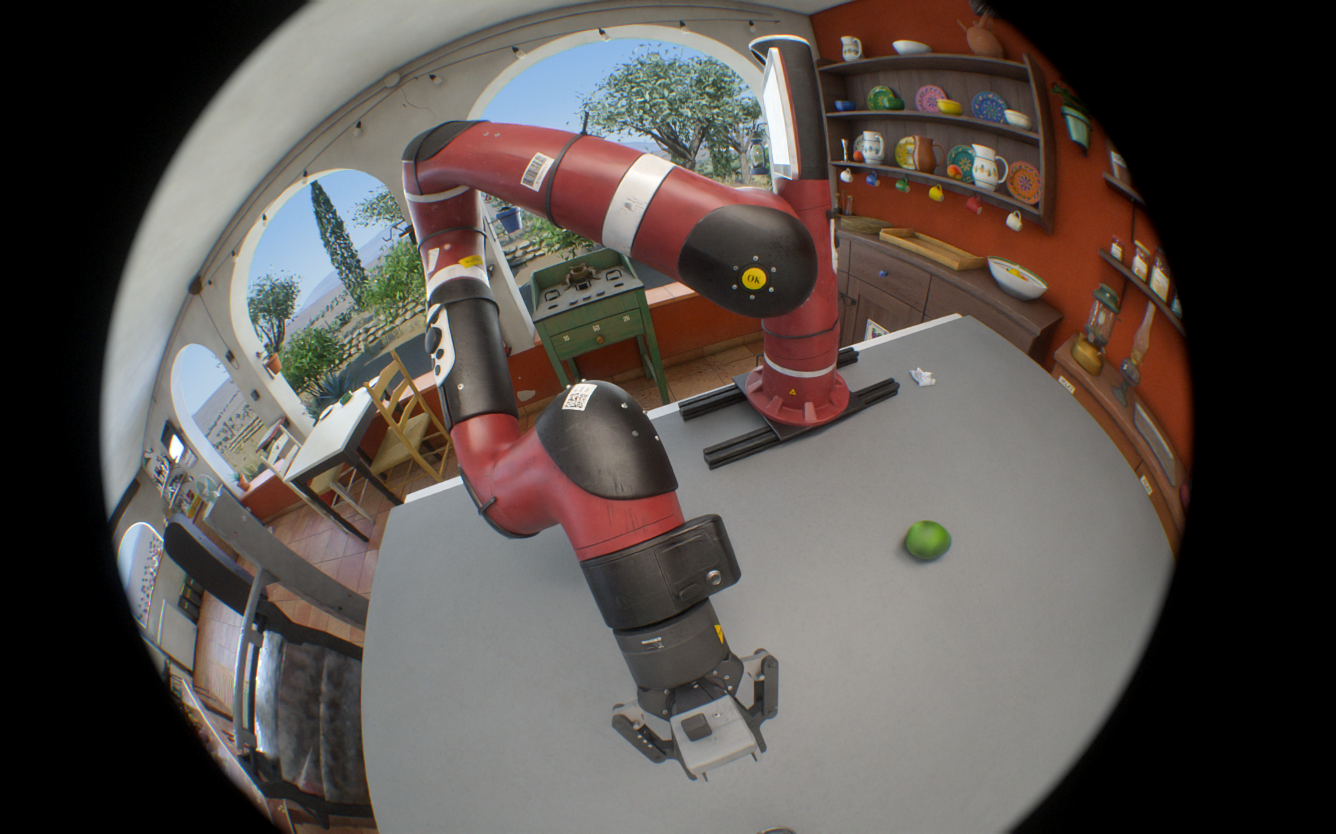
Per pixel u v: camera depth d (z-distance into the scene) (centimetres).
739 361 212.0
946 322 72.7
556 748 27.4
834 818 13.5
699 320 205.5
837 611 34.0
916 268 97.8
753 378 64.0
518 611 43.3
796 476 50.8
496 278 156.6
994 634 21.4
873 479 46.2
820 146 27.6
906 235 114.8
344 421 131.1
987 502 35.2
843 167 131.5
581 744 27.8
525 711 31.6
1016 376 50.3
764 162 144.8
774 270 24.8
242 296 96.1
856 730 21.9
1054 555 22.2
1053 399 40.9
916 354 65.3
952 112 45.6
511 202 26.0
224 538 33.8
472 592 46.7
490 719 30.5
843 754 20.2
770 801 18.3
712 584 19.4
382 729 26.6
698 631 18.3
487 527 56.5
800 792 18.1
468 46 64.6
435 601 45.9
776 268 24.8
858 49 60.3
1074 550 19.6
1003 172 47.6
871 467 47.9
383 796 15.8
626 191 22.6
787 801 17.6
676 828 17.6
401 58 50.7
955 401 51.8
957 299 83.3
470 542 54.5
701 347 219.6
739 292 27.3
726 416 64.5
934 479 42.2
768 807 17.7
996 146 42.2
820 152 28.2
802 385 51.5
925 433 49.1
